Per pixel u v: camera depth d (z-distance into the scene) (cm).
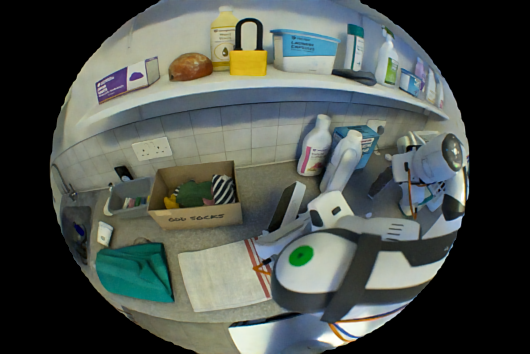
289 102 58.3
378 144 88.0
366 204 61.2
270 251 27.7
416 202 30.5
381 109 69.1
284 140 70.5
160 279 34.4
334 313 8.2
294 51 31.4
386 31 26.1
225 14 24.8
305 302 9.9
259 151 71.6
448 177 15.4
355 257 10.2
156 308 29.0
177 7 23.4
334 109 64.4
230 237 51.6
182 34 33.1
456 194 14.3
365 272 8.9
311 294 10.0
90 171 53.2
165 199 49.3
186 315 29.9
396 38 37.2
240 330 32.3
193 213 46.4
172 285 37.2
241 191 65.9
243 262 45.0
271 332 31.9
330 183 57.4
